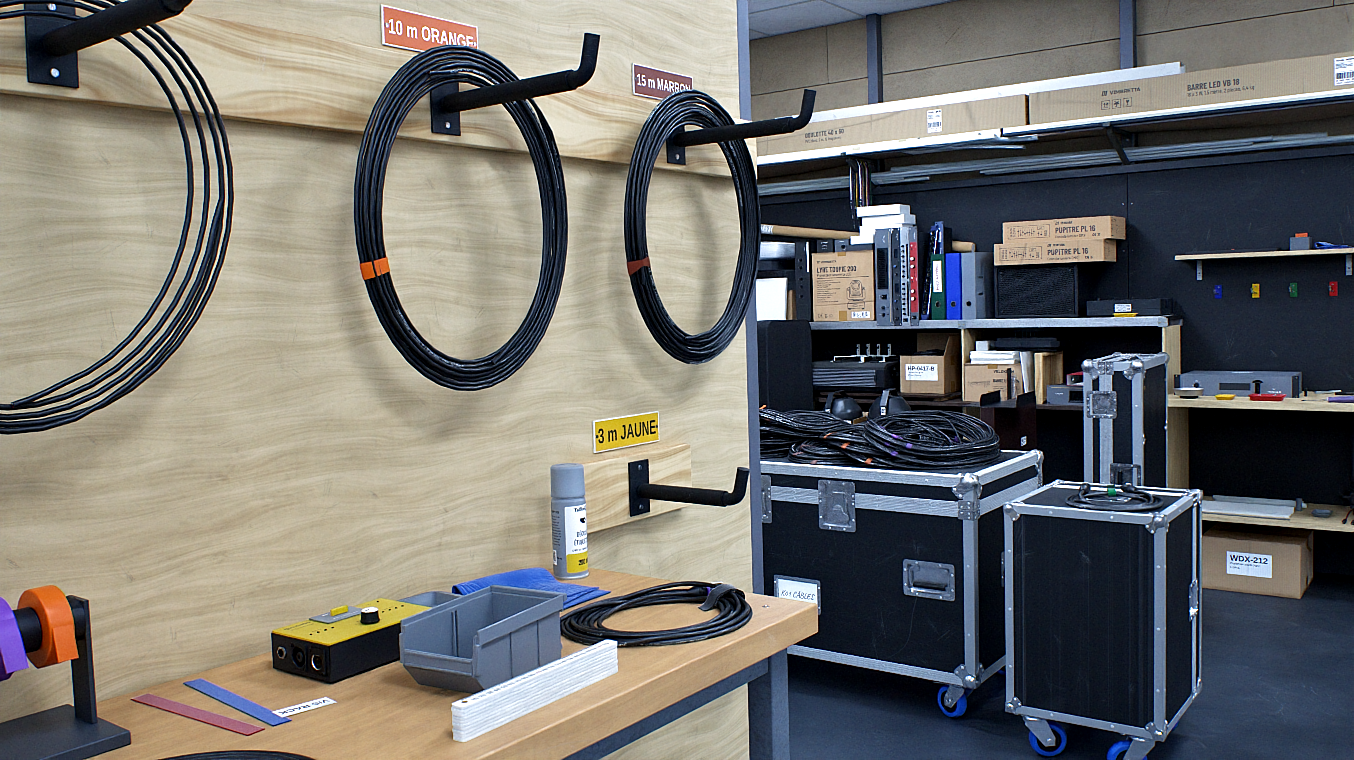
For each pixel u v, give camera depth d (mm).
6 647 980
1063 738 3011
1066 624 2921
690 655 1278
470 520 1609
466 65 1482
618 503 1837
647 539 1934
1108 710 2869
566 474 1640
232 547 1311
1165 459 4386
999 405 4557
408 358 1426
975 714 3358
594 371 1820
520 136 1650
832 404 5392
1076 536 2891
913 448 3381
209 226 1284
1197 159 4947
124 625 1208
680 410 2005
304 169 1384
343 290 1432
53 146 1144
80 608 1061
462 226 1591
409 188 1515
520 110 1570
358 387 1452
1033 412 4932
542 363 1724
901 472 3321
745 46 2159
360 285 1453
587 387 1807
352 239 1442
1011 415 4676
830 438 3555
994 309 5429
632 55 1888
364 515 1462
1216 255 4802
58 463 1152
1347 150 4594
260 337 1338
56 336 1149
